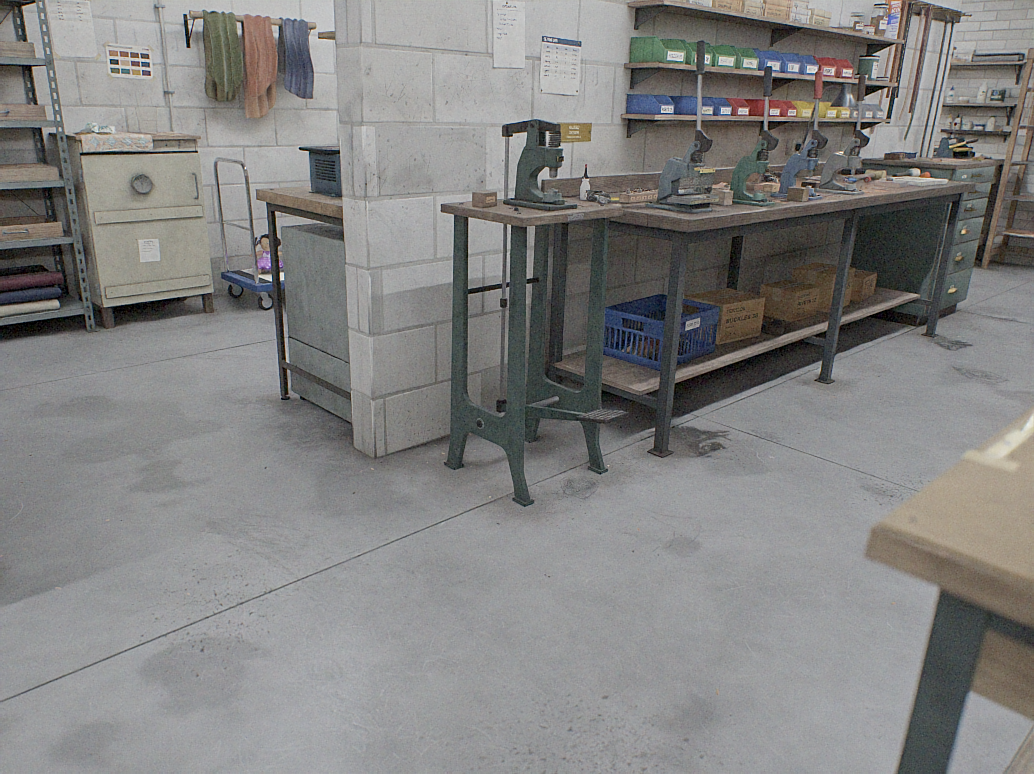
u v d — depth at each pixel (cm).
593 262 257.9
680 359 322.6
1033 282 614.6
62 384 345.4
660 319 356.6
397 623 193.7
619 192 334.8
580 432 309.7
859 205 339.7
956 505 69.1
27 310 401.7
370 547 226.3
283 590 205.5
